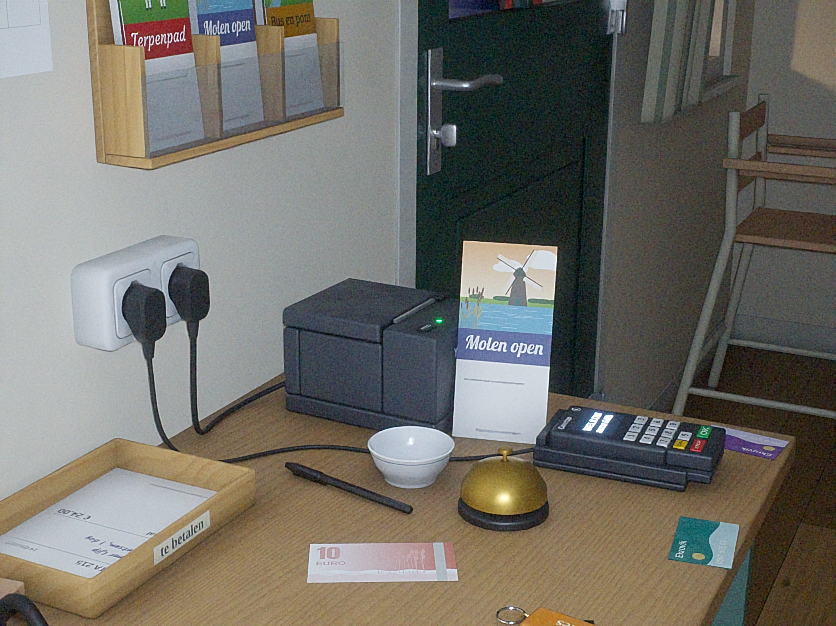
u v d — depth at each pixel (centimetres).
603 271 267.2
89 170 117.4
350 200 163.6
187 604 102.3
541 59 218.3
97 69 114.8
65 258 116.1
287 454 130.5
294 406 140.8
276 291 150.3
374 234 171.1
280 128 133.9
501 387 133.6
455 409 134.8
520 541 113.0
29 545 110.3
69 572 105.9
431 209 186.4
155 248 123.5
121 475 124.0
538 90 219.1
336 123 157.5
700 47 278.3
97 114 116.2
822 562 262.4
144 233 126.1
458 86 178.4
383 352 133.2
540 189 227.6
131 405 128.2
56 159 113.2
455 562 109.2
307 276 156.4
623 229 278.2
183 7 121.6
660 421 129.6
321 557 109.8
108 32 115.2
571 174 241.8
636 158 279.4
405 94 172.1
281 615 100.9
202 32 124.9
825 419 336.2
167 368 132.8
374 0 161.8
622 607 102.5
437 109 182.2
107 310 116.5
